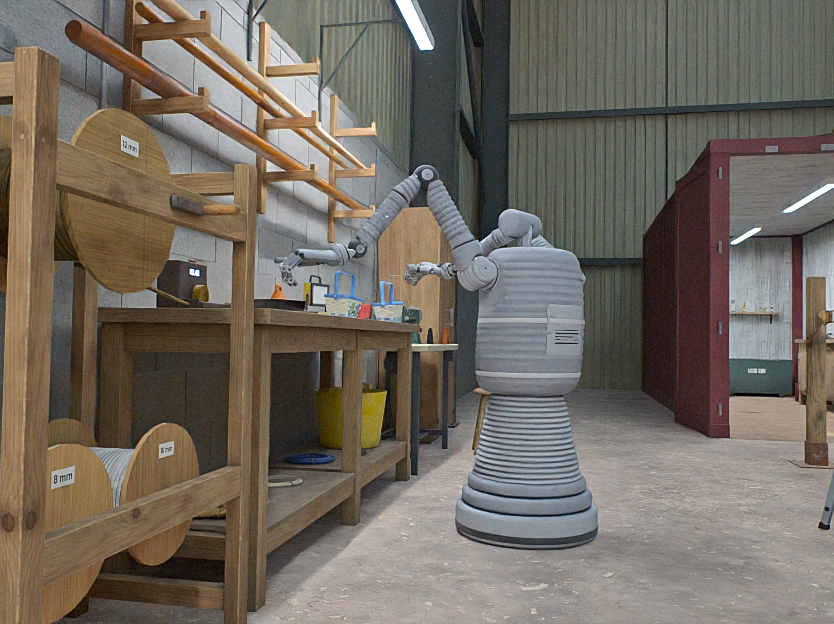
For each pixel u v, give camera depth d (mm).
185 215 1729
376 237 3007
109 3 2414
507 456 3014
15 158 1241
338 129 4691
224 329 2256
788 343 11795
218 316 2205
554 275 3008
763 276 11938
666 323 9421
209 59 2882
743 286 11994
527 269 2995
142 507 1564
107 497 1632
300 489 2860
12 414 1224
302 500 2668
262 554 2231
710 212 6466
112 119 1638
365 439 3900
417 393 4434
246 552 2068
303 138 3963
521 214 3162
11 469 1221
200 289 2310
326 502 2858
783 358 11833
